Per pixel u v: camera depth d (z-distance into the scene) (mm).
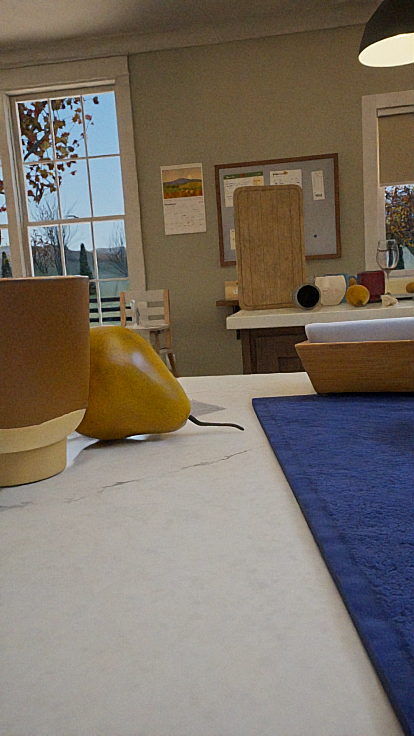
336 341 386
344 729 110
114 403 306
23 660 137
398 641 128
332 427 313
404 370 371
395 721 111
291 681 124
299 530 197
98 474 272
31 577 177
